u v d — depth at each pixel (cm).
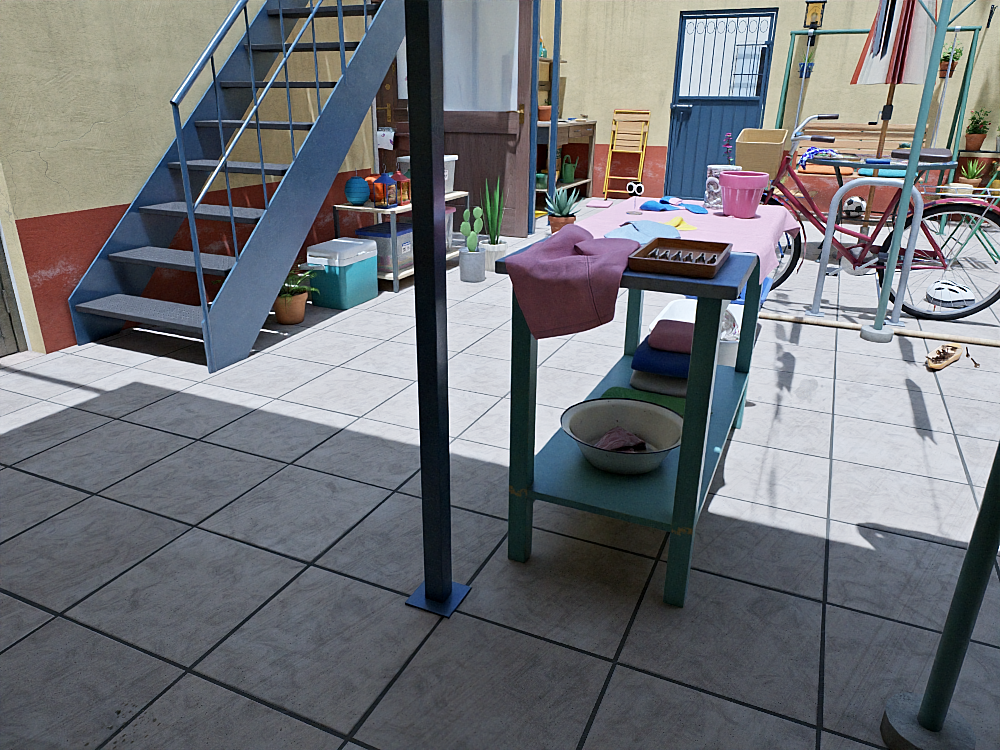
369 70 379.2
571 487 179.6
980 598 120.9
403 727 138.2
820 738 136.7
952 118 692.8
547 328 157.1
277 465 235.0
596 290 147.9
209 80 392.1
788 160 386.0
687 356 231.7
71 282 337.8
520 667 152.8
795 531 201.5
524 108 575.8
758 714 141.7
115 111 344.5
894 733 132.7
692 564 186.9
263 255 329.0
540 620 166.7
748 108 767.1
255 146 430.8
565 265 151.6
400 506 212.2
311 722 139.2
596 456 183.3
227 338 316.8
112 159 347.0
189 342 350.2
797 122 710.8
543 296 154.5
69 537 196.1
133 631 162.2
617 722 139.6
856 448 249.9
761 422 269.2
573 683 148.8
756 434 259.6
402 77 776.4
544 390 296.9
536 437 255.7
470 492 220.2
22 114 305.7
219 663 153.2
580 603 172.4
